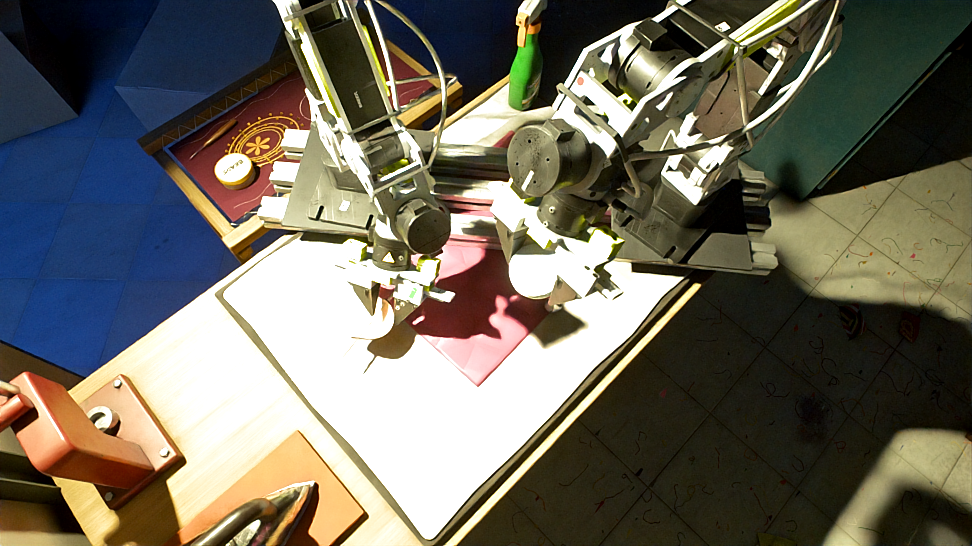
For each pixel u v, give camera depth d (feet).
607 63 1.575
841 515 4.945
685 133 2.463
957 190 6.587
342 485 2.507
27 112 6.536
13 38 6.268
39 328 5.632
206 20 6.481
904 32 4.580
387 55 2.058
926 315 5.842
